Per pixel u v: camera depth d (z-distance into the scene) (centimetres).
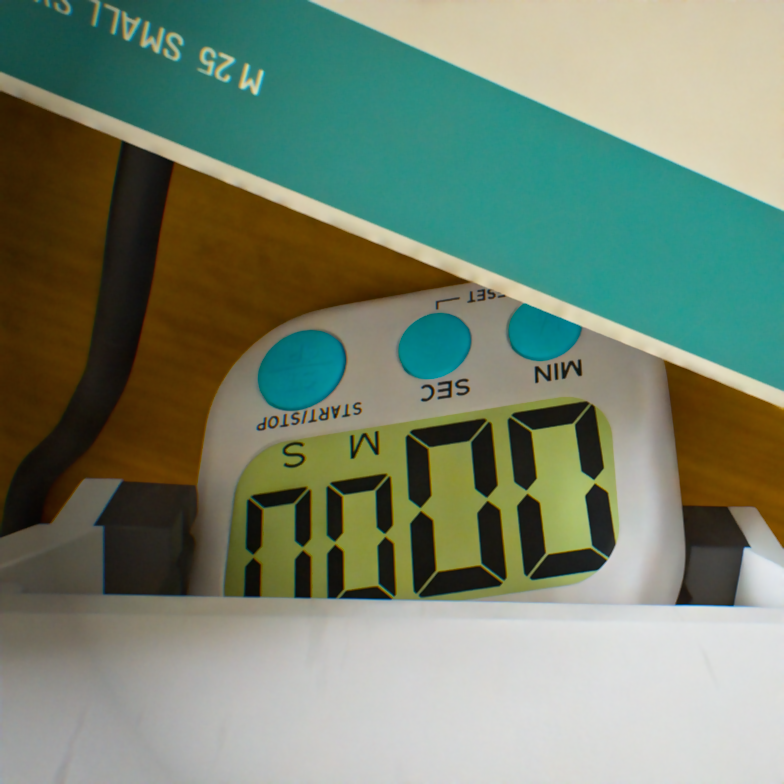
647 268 11.6
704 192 11.2
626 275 11.6
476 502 15.7
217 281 18.5
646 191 11.2
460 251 11.5
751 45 10.5
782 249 11.5
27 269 18.4
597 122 10.9
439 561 15.3
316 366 17.1
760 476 20.3
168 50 10.5
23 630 10.1
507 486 15.8
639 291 11.7
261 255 18.3
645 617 12.0
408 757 9.2
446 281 18.5
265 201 17.9
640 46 10.5
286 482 16.3
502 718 9.9
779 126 10.9
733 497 20.5
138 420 19.7
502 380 16.6
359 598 15.2
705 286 11.7
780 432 19.9
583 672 10.8
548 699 10.3
